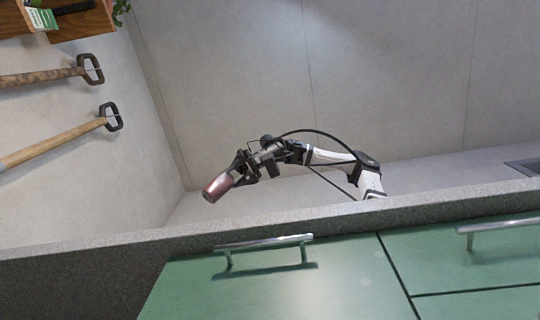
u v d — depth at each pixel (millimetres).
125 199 1406
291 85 1779
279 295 404
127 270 554
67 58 1170
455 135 1894
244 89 1796
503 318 320
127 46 1637
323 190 1789
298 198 1754
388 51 1683
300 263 454
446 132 1886
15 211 868
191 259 511
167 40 1684
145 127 1698
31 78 894
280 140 925
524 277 362
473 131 1879
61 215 1027
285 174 2047
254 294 413
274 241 452
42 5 1038
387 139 1916
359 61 1710
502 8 1576
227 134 1927
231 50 1700
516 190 464
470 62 1699
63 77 1032
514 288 350
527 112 1818
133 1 1602
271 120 1878
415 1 1571
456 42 1654
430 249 432
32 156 862
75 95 1183
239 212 1726
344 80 1759
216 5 1601
